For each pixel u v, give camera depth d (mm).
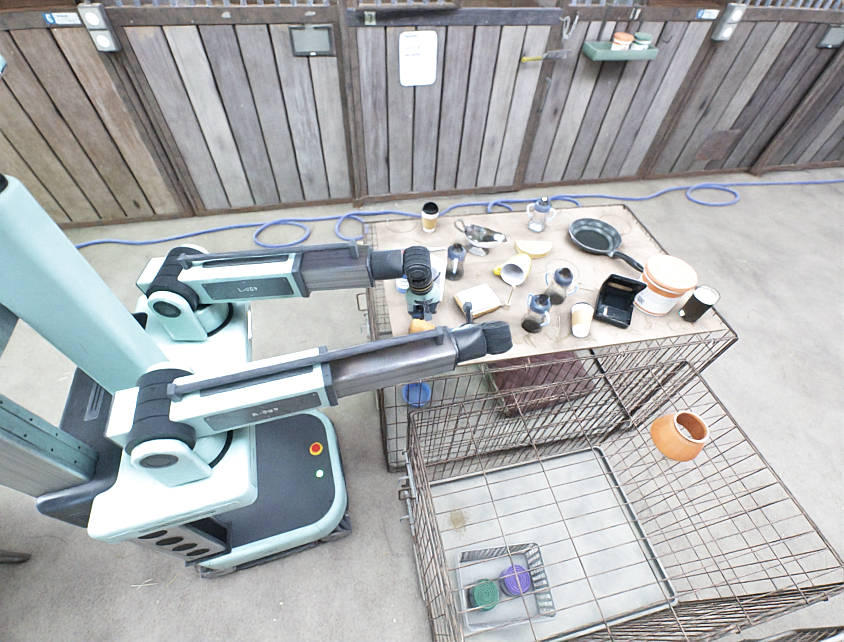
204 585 1418
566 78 2569
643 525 1608
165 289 821
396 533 1555
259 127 2421
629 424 1785
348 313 2275
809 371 2145
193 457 669
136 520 693
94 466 731
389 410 1880
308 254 858
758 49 2675
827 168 3672
